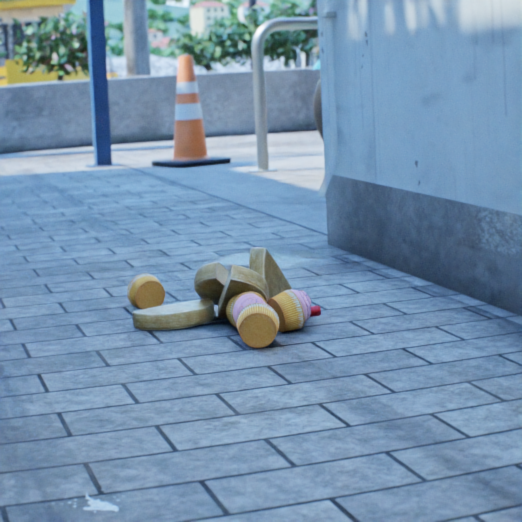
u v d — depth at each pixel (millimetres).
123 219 3222
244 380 1519
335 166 2517
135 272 2368
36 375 1586
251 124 6829
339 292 2066
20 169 5210
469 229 1949
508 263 1830
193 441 1277
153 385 1514
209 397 1447
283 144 5892
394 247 2259
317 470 1166
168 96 6653
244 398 1436
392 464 1171
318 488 1115
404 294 2020
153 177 4434
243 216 3159
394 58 2165
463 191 1956
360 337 1724
